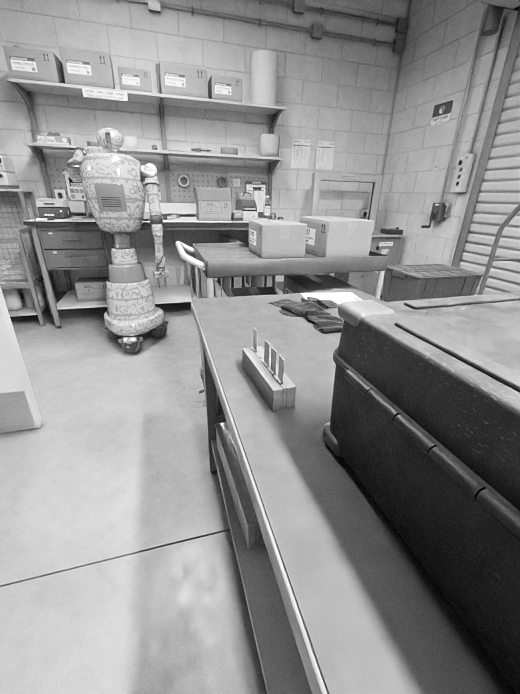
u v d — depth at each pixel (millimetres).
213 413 1341
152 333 2790
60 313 3375
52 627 948
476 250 2843
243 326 953
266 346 624
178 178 3373
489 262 1789
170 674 862
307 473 451
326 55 3339
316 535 369
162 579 1073
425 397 296
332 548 356
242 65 3179
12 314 2979
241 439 511
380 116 3727
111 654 896
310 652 277
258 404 598
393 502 358
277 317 1031
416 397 307
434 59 3139
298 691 692
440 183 3210
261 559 941
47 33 2723
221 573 1095
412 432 298
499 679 261
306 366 737
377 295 1506
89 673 860
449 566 291
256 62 2964
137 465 1519
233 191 3569
